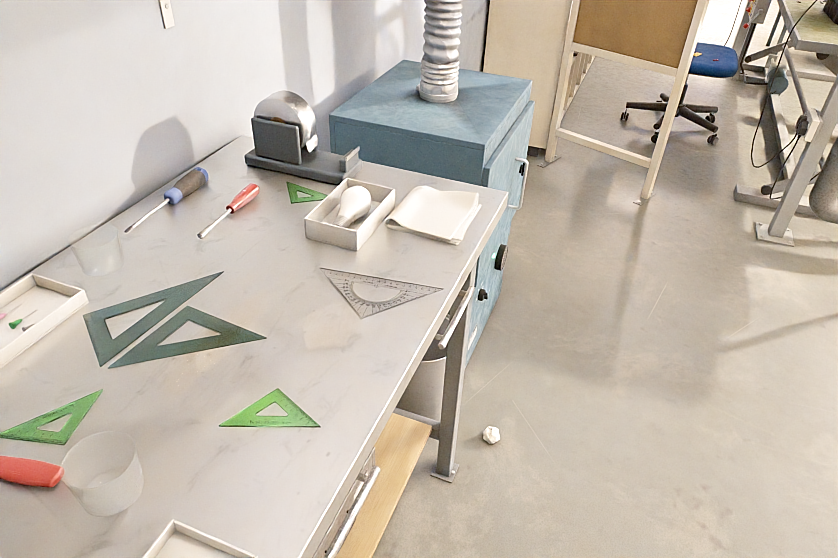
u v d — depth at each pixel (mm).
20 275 944
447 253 1023
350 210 1051
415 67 1872
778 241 2713
